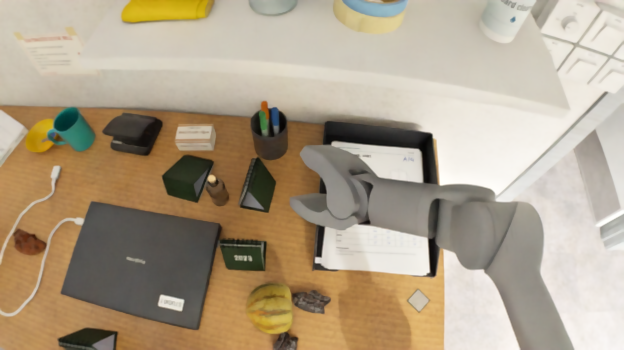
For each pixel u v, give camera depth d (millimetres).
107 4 573
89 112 866
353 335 653
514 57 423
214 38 408
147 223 712
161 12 410
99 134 835
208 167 772
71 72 752
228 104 843
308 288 692
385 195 415
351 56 401
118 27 420
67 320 628
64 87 808
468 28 442
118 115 863
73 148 792
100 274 656
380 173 788
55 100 862
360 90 755
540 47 440
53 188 753
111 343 614
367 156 806
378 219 424
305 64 392
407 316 672
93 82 788
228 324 653
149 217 718
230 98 821
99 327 629
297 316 666
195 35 411
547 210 1610
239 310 666
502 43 434
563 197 1649
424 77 392
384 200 414
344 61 396
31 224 716
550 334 211
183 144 791
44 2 555
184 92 811
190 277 667
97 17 601
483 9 469
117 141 805
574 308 1384
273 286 618
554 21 479
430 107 776
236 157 817
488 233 278
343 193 439
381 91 750
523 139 830
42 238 703
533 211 289
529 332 223
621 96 607
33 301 637
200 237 704
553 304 231
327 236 719
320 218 468
